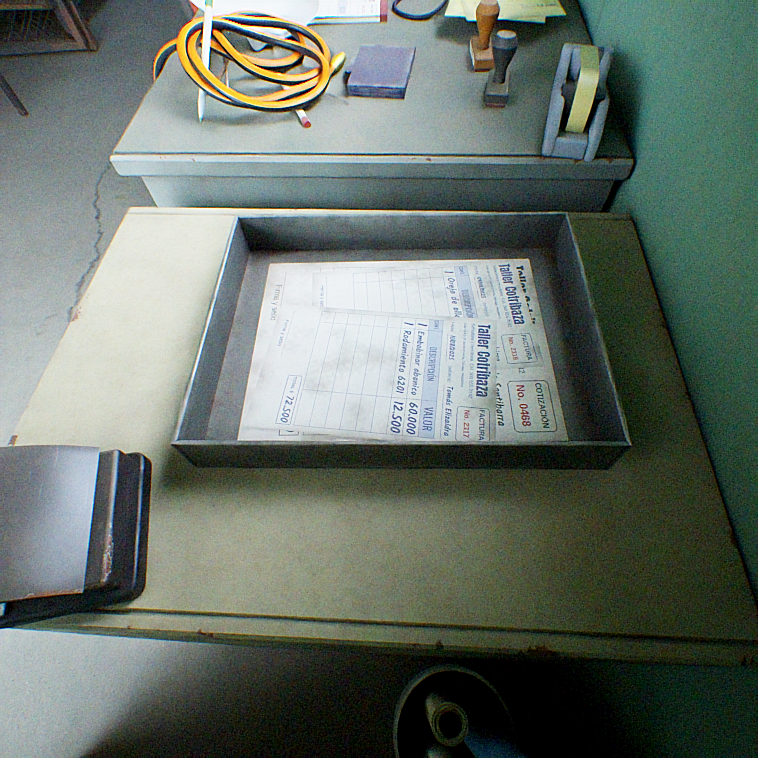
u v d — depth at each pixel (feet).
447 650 1.077
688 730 1.336
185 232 1.766
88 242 5.161
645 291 1.562
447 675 2.965
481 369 1.389
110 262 1.693
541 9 2.166
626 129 1.857
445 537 1.162
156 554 1.157
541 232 1.597
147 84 6.905
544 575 1.111
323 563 1.137
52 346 4.424
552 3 2.196
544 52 2.150
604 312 1.520
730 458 1.195
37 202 5.542
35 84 6.981
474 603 1.084
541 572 1.115
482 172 1.799
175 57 2.208
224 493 1.234
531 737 2.809
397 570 1.125
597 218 1.757
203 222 1.793
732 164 1.221
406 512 1.197
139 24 7.948
